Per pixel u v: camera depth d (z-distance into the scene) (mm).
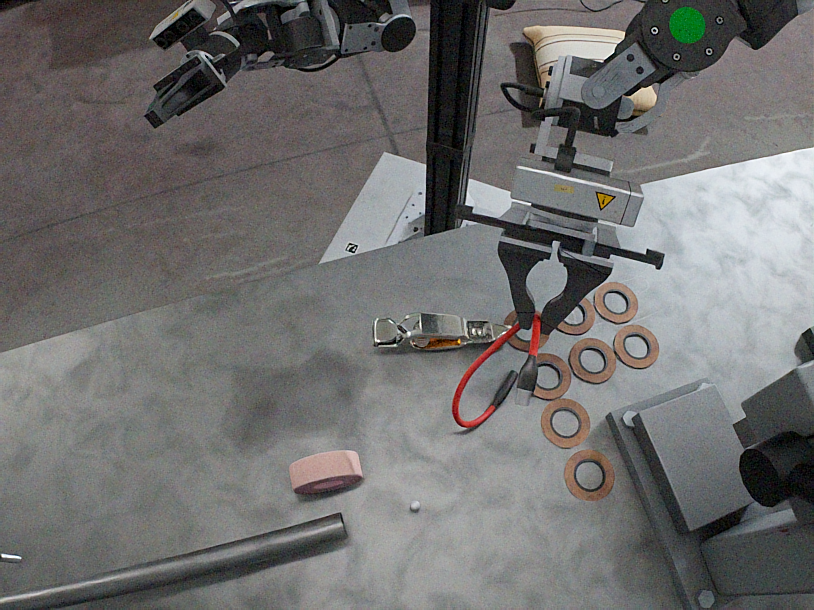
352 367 625
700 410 548
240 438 588
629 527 544
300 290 669
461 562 531
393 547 538
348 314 655
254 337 641
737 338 640
